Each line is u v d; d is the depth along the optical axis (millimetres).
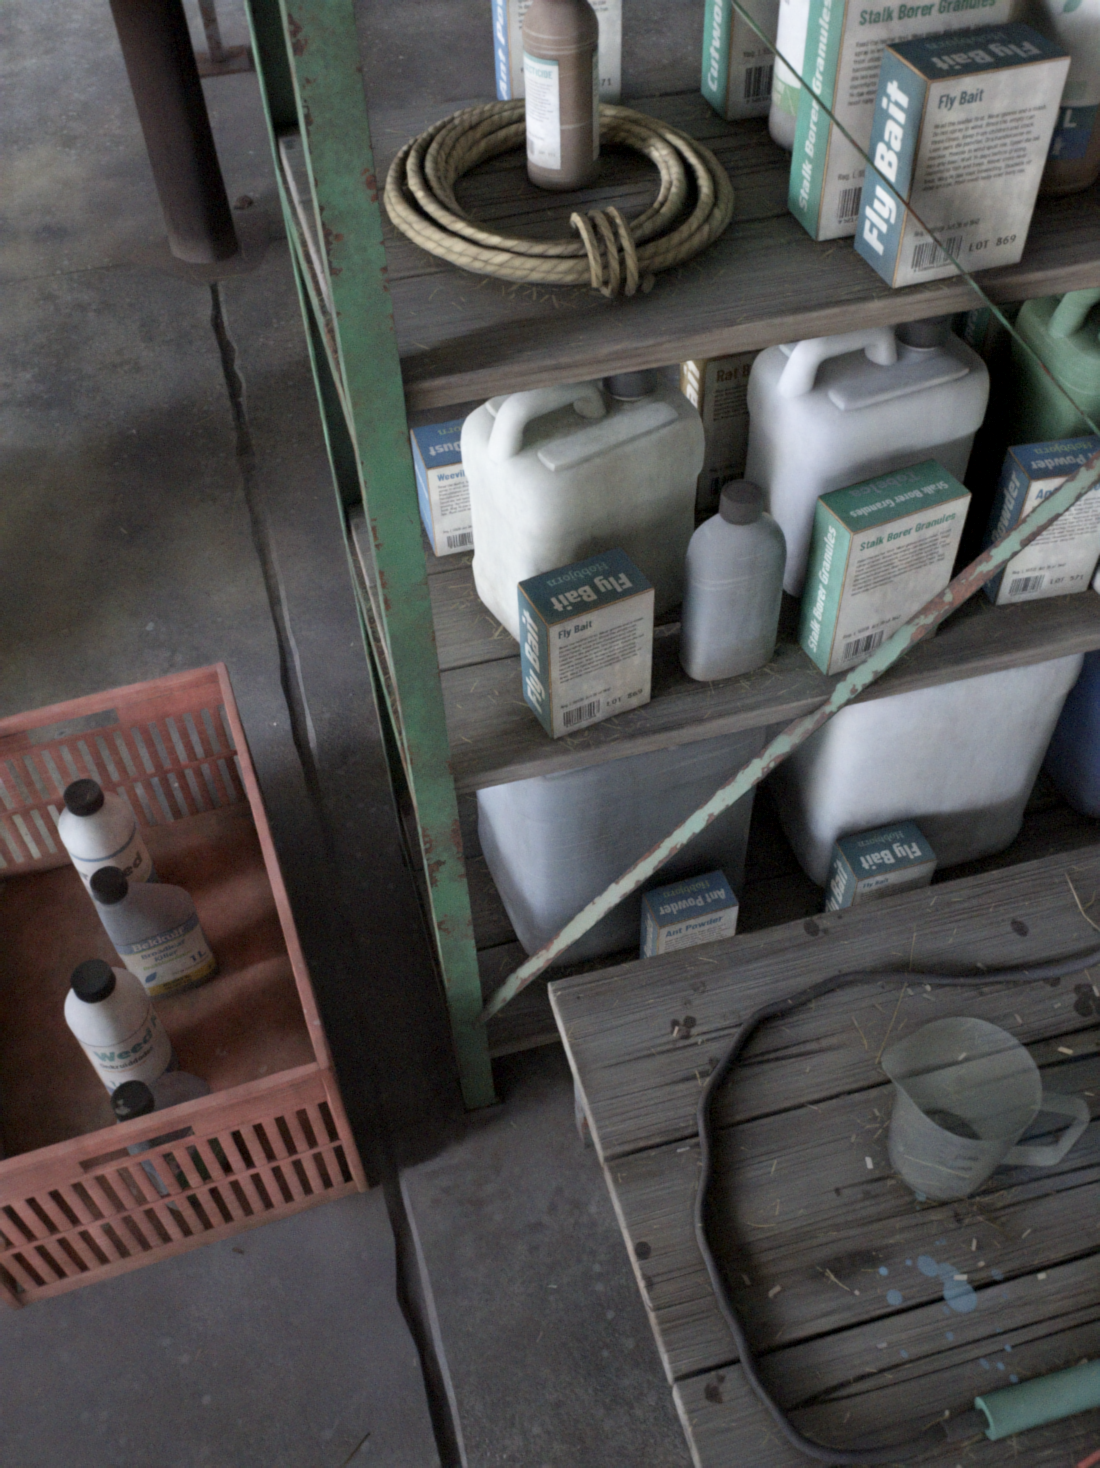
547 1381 1404
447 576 1345
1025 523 1124
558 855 1422
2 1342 1446
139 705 1698
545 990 1577
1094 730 1629
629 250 905
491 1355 1423
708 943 1402
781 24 1016
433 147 1034
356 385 852
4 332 2787
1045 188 999
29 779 1726
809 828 1612
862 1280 1170
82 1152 1278
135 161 3286
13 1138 1595
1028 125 867
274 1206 1501
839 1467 1073
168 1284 1482
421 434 1319
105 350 2731
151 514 2376
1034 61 838
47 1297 1471
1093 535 1246
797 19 995
